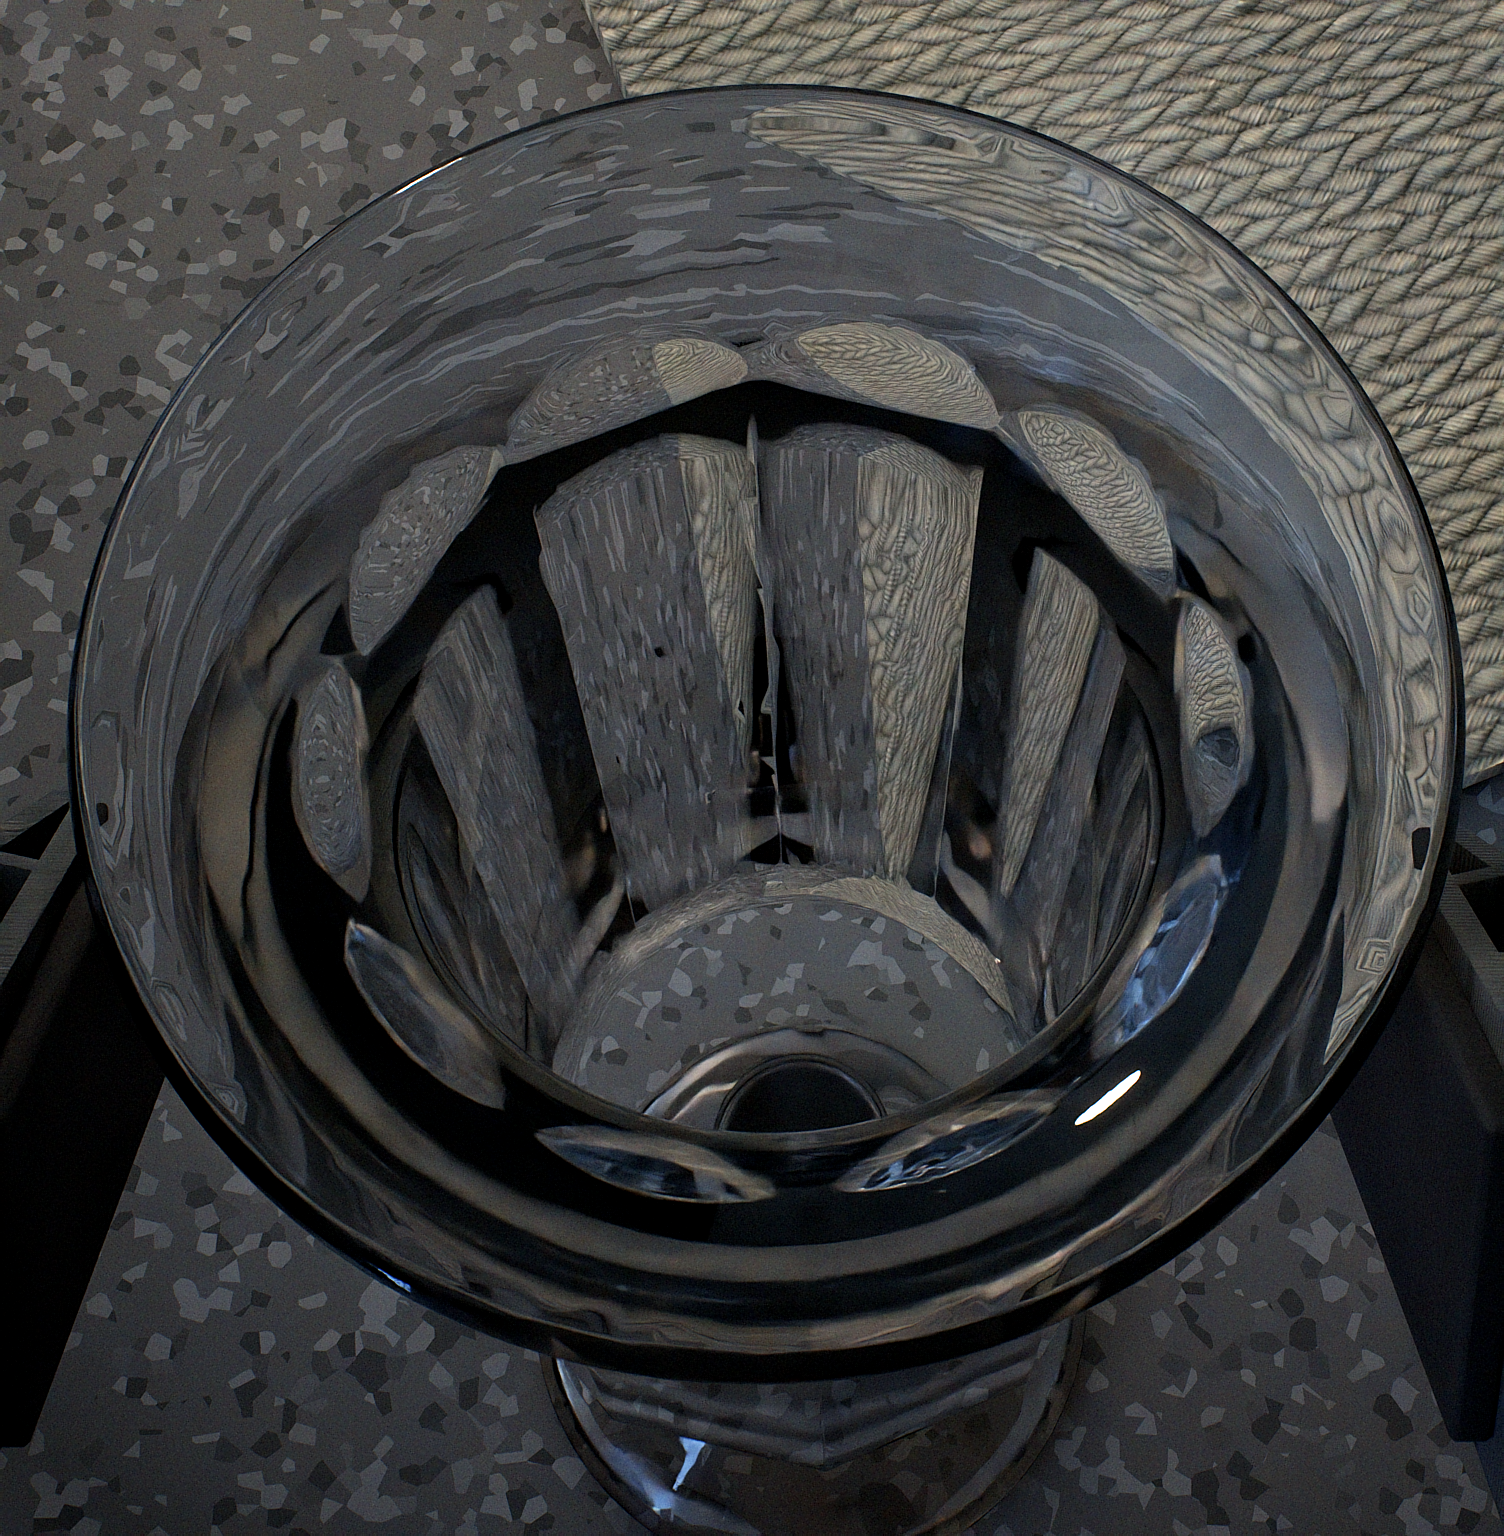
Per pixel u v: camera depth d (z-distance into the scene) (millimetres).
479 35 341
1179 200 329
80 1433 271
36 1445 271
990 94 334
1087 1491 272
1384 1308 280
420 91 337
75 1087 131
